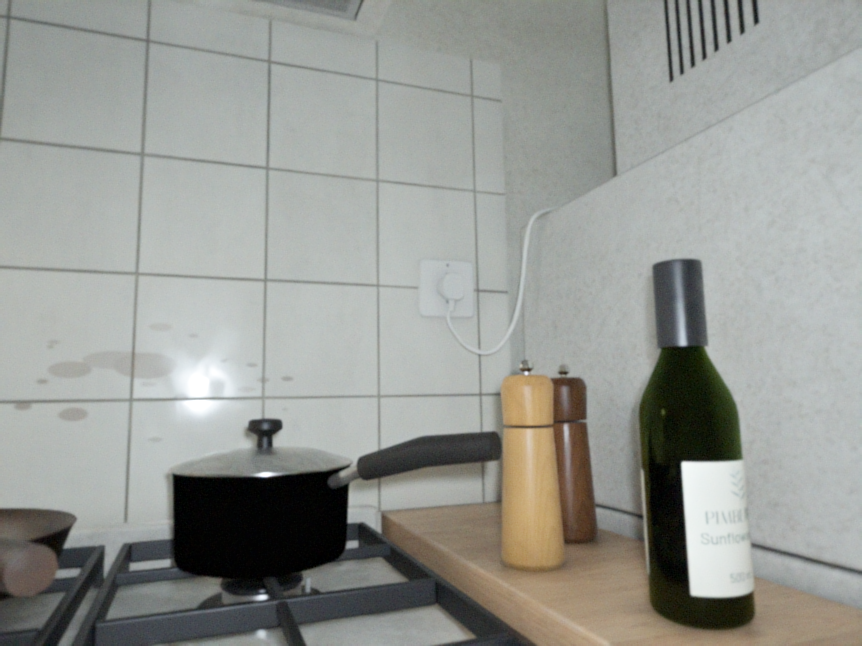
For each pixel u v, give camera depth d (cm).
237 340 77.2
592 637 38.1
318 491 54.0
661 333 43.1
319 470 53.9
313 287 81.5
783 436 49.2
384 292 84.8
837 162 45.7
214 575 51.1
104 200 73.9
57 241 71.6
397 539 74.2
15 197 70.7
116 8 77.3
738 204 54.0
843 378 44.8
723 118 61.6
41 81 73.2
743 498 39.8
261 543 51.2
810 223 47.6
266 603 45.6
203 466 53.4
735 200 54.4
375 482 81.0
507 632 39.0
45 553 29.7
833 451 45.3
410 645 47.6
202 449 74.2
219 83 80.6
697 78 65.0
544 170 97.8
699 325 42.1
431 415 84.9
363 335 83.0
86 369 71.0
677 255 60.8
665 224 62.5
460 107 92.9
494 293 90.8
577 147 100.7
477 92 94.3
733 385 53.9
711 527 38.7
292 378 79.0
